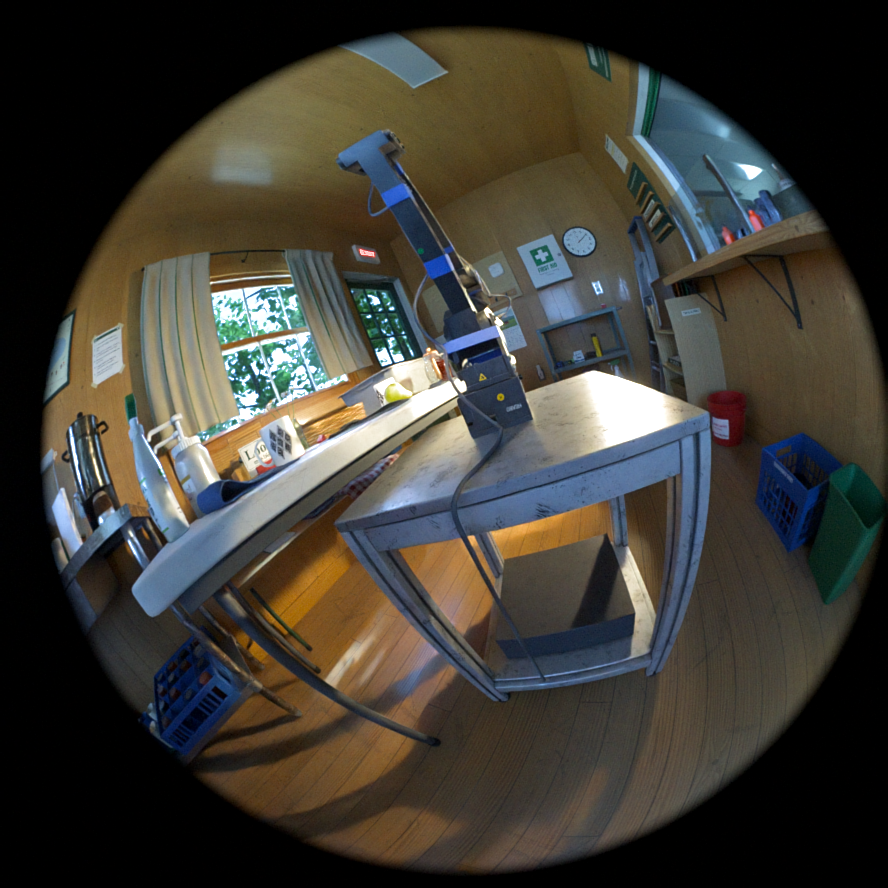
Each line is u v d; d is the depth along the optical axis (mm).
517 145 1137
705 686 240
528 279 2107
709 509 716
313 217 1349
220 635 630
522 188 1646
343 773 262
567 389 473
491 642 553
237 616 208
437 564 1183
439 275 324
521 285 2159
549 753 289
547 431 305
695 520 217
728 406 839
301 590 1113
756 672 154
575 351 2248
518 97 519
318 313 1438
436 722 455
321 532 1328
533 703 445
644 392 291
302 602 1083
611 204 1423
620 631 404
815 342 213
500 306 2330
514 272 2122
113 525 184
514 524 252
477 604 868
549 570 595
